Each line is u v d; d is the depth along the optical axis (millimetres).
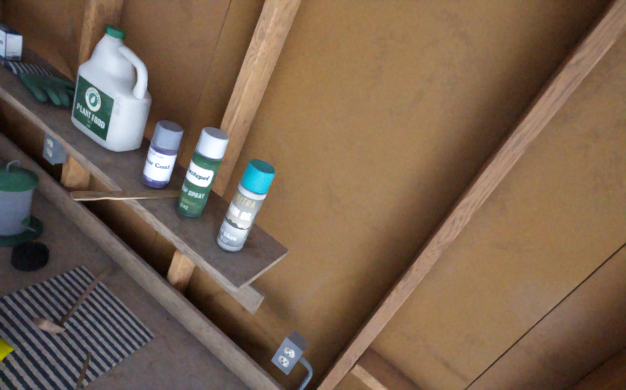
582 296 730
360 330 902
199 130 1076
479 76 719
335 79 853
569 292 739
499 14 681
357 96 839
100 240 1243
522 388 828
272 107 947
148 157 839
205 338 1115
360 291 959
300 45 872
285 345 943
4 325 919
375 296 942
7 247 1101
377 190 872
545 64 668
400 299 815
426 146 797
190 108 1072
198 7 976
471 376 876
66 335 963
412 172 824
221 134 778
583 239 706
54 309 1005
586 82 648
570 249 720
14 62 1021
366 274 939
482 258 799
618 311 710
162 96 1110
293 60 889
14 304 970
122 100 848
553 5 643
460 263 824
